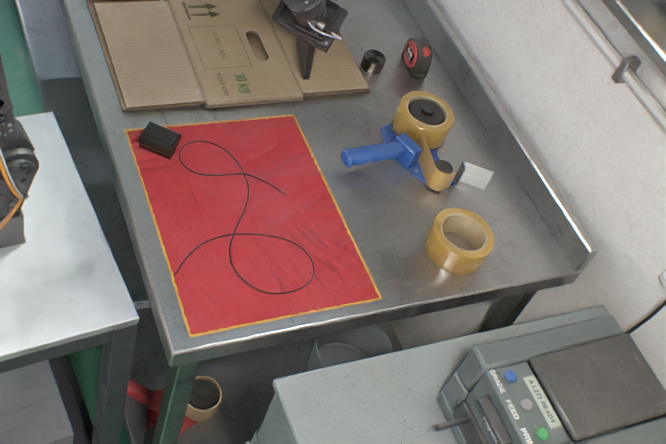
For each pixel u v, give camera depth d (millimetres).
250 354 1973
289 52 1668
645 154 1383
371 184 1519
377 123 1626
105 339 1290
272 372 1957
